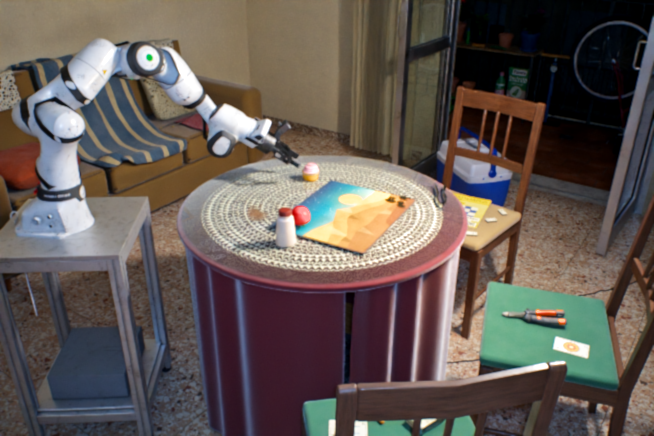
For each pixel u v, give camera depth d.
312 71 4.603
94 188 3.048
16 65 3.338
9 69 3.351
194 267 1.791
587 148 4.600
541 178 4.079
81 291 2.844
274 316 1.669
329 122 4.692
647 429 2.108
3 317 1.775
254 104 3.834
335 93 4.556
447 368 2.382
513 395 1.036
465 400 1.009
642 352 1.599
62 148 1.675
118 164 3.086
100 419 1.983
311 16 4.421
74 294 2.821
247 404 1.881
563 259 3.133
